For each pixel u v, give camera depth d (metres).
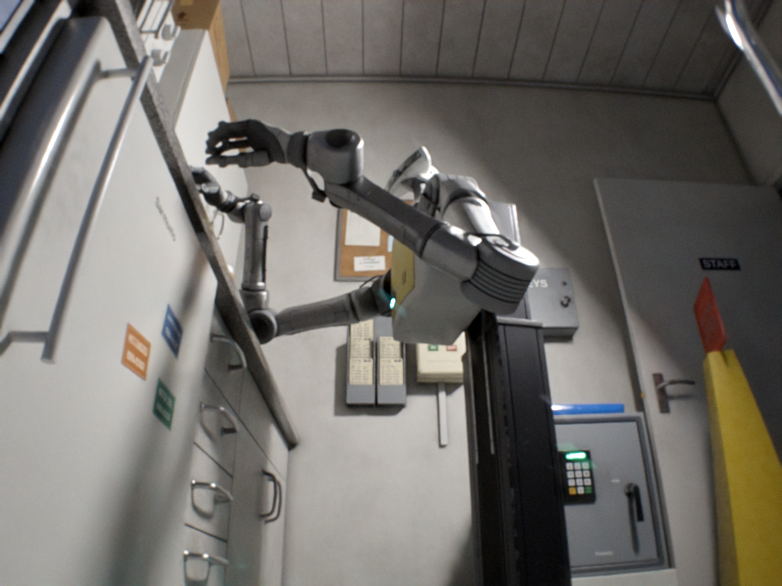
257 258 1.623
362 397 2.141
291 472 2.044
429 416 2.165
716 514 1.843
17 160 0.427
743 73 2.839
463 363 1.447
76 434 0.494
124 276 0.609
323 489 2.017
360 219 2.595
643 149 2.904
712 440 1.767
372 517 1.972
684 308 2.262
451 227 0.913
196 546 0.959
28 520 0.406
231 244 2.312
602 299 2.438
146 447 0.663
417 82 3.102
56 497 0.451
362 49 2.936
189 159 1.746
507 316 1.303
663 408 2.039
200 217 0.890
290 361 2.263
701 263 2.373
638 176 2.805
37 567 0.411
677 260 2.381
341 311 1.629
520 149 2.866
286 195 2.679
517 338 1.262
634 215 2.497
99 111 0.533
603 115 3.023
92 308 0.533
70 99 0.476
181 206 0.797
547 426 1.172
